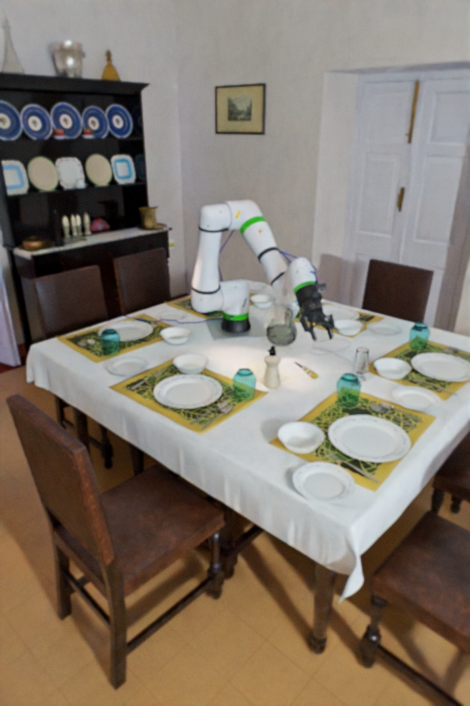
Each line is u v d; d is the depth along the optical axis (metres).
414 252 3.736
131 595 1.981
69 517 1.494
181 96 4.418
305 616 1.899
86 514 1.348
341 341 2.417
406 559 1.583
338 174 3.842
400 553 1.610
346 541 1.306
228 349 2.327
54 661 1.733
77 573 2.078
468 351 2.315
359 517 1.332
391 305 2.958
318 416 1.790
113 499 1.831
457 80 3.190
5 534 2.273
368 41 3.192
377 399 1.902
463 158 3.319
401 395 1.924
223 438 1.666
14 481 2.613
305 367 2.123
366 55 3.228
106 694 1.633
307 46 3.481
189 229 4.881
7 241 3.592
